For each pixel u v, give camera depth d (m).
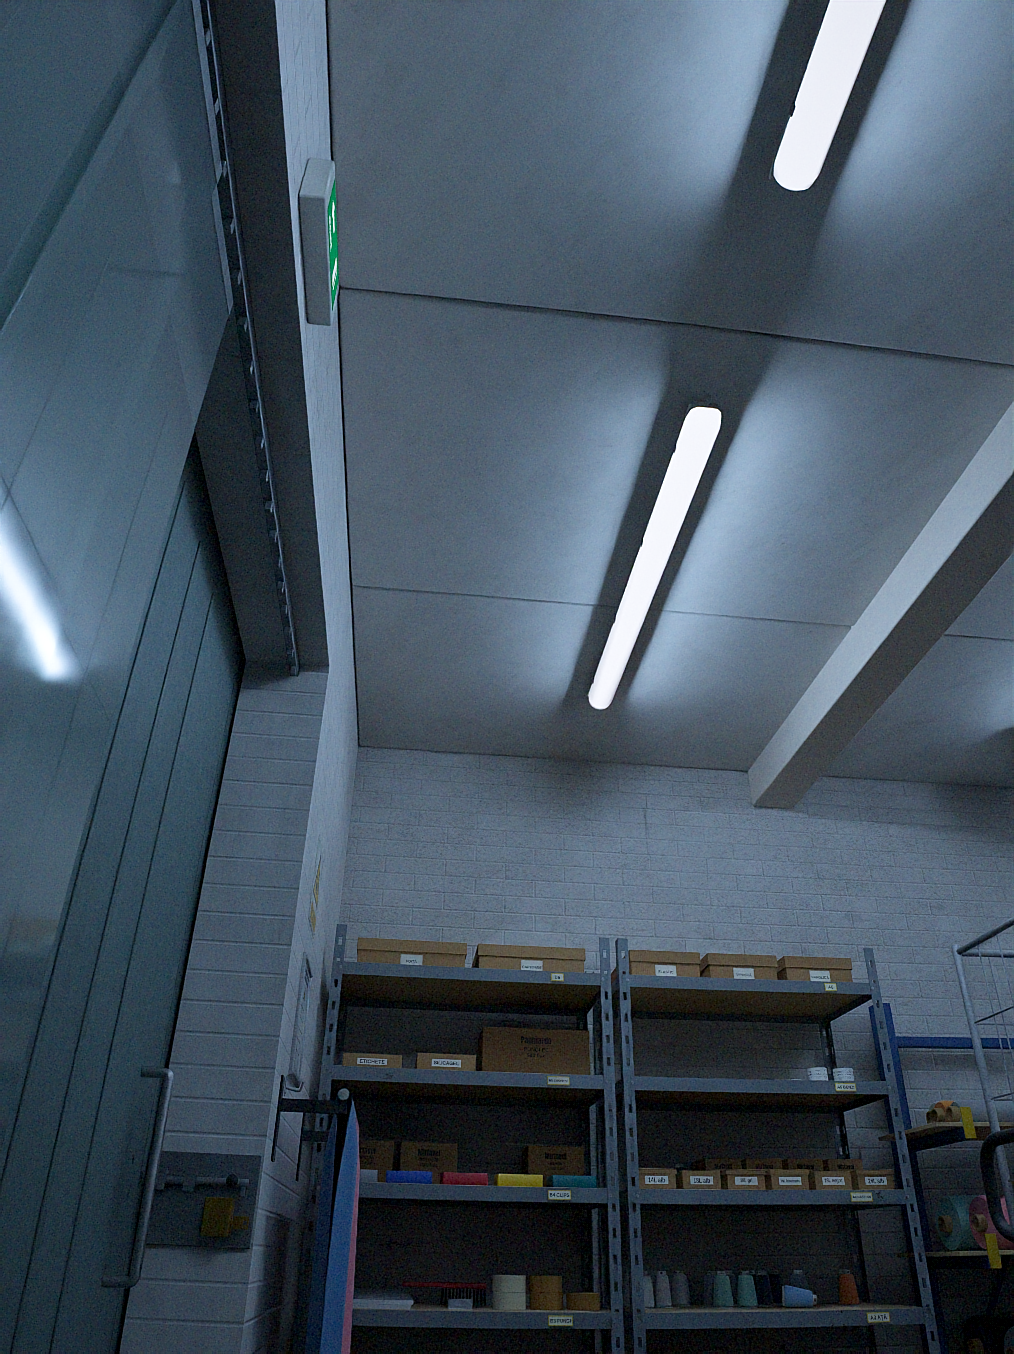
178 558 2.009
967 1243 3.193
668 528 2.853
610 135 1.937
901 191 2.021
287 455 2.074
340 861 3.731
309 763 2.626
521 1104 3.516
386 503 2.916
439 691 3.869
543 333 2.373
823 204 2.054
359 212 2.094
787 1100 3.506
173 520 1.942
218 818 2.509
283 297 1.730
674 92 1.858
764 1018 3.792
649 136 1.937
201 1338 1.886
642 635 3.506
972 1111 3.273
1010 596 3.256
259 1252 2.093
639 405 2.568
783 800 4.292
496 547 3.087
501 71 1.830
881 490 2.826
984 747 4.210
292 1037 2.494
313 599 2.524
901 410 2.559
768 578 3.199
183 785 2.192
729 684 3.788
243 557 2.377
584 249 2.165
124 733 1.728
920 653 3.259
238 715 2.682
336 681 3.049
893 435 2.637
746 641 3.528
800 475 2.781
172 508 1.933
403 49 1.797
